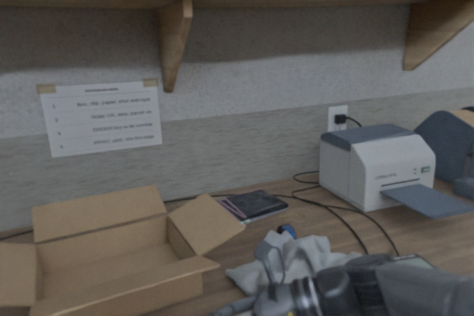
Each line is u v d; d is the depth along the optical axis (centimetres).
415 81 135.3
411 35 126.6
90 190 103.5
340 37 119.6
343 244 84.3
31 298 58.9
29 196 98.4
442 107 143.1
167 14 87.4
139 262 79.4
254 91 113.7
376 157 96.7
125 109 101.0
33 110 93.6
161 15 92.6
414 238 86.2
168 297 66.7
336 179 107.2
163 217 84.4
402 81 133.2
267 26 109.9
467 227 90.5
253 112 115.4
